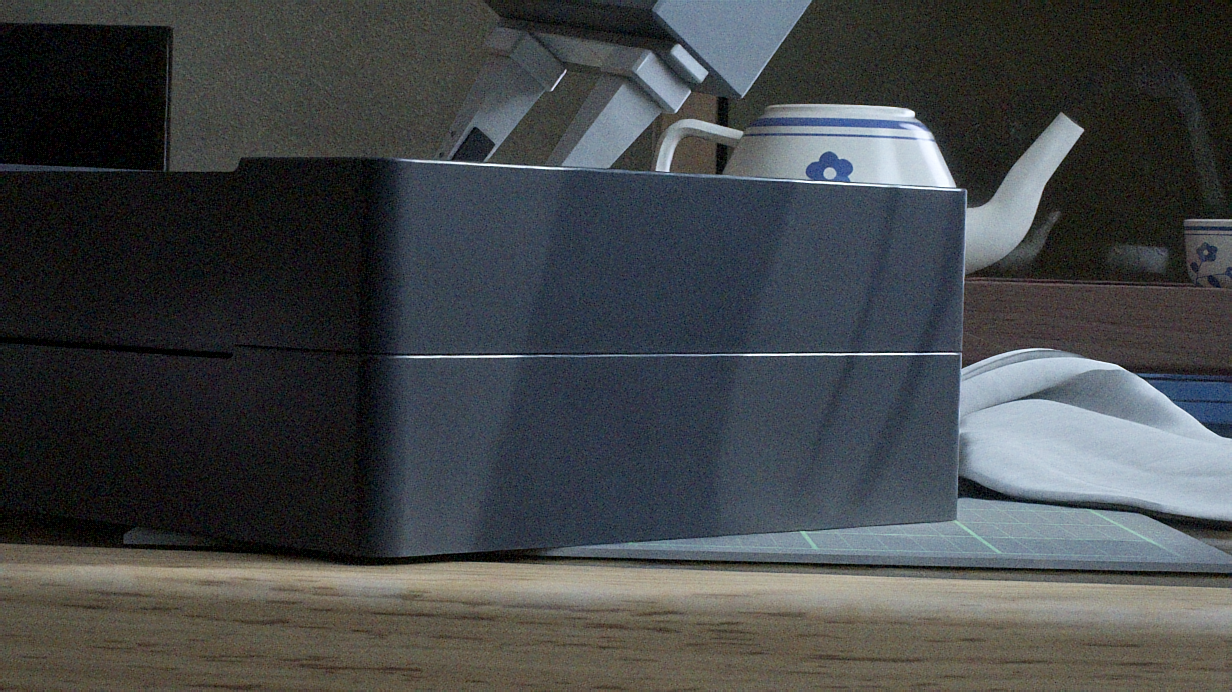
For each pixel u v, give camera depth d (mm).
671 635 768
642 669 769
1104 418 1175
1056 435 1150
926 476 951
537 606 771
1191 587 802
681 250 871
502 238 822
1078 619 761
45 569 784
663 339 867
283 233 821
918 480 949
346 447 803
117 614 779
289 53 4907
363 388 799
